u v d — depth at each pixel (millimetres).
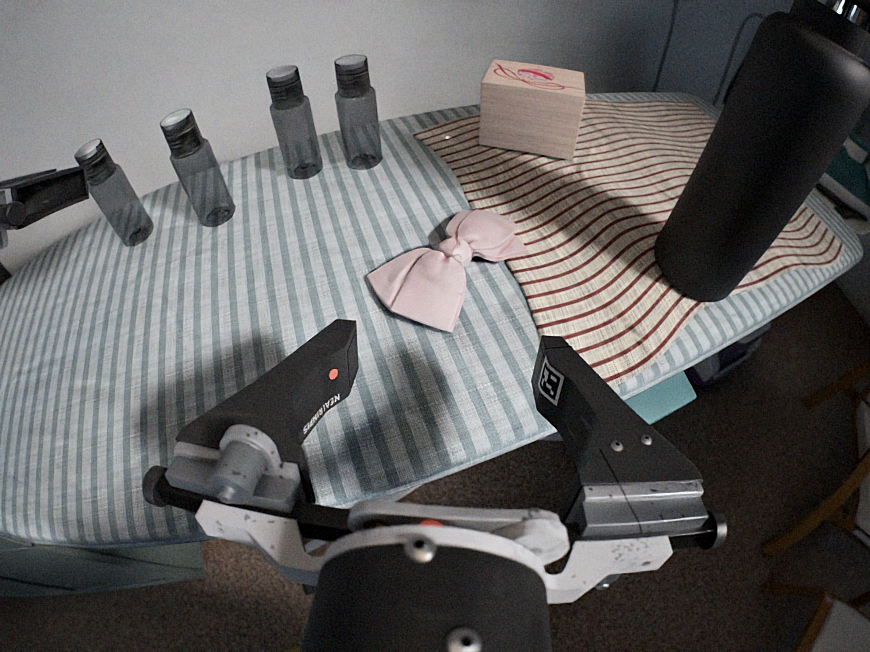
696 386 1160
